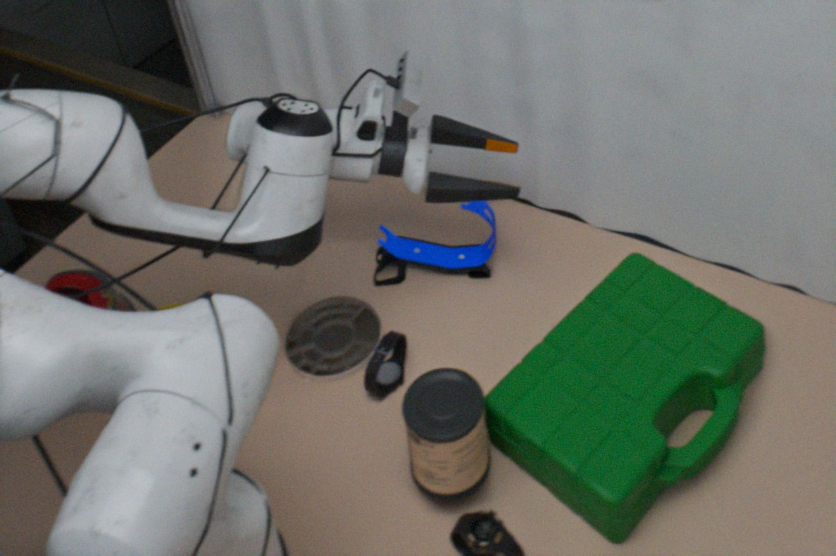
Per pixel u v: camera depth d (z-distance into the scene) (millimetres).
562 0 1376
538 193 1587
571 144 1506
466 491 1196
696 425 1275
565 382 1255
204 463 889
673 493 1210
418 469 1195
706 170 1395
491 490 1234
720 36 1279
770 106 1292
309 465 1287
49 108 1089
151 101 2273
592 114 1445
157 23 3447
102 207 1123
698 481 1219
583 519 1196
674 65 1337
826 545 1153
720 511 1190
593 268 1488
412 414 1175
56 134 1068
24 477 1329
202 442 894
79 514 842
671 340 1289
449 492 1191
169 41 3510
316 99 1747
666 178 1445
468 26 1485
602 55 1386
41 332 905
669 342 1287
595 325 1320
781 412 1280
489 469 1221
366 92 1310
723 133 1355
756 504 1193
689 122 1368
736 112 1329
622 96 1411
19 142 1061
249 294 1521
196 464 883
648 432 1193
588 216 1553
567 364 1275
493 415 1239
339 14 1605
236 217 1195
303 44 1691
